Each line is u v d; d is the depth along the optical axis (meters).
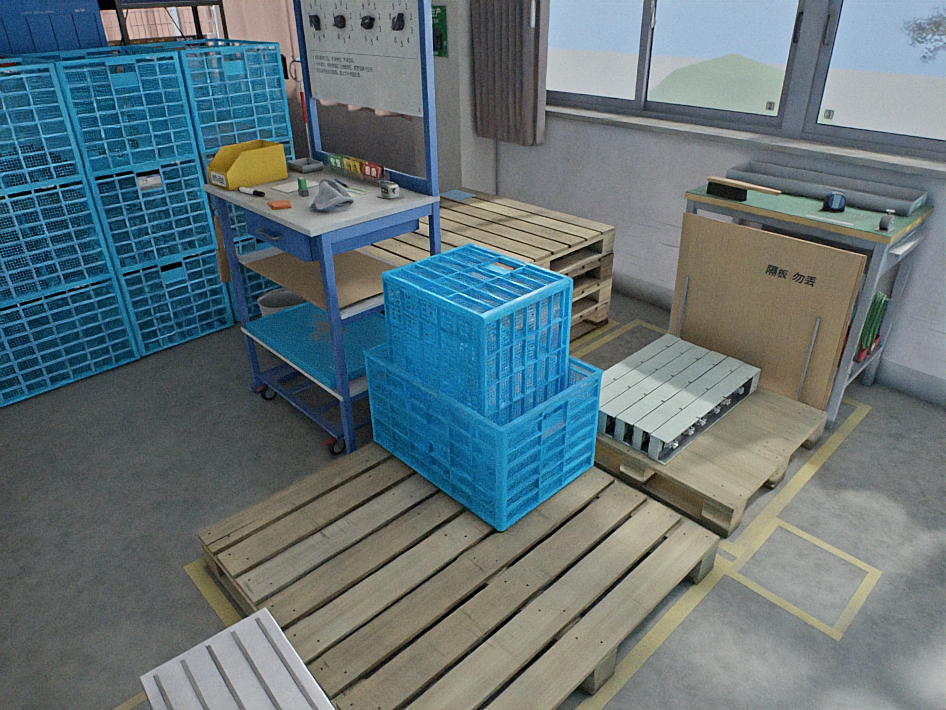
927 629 1.749
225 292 3.326
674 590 1.889
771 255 2.402
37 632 1.789
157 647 1.747
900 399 2.727
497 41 3.424
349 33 2.235
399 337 2.112
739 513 2.058
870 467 2.348
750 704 1.580
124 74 2.676
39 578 1.958
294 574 1.799
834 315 2.318
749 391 2.540
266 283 3.555
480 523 1.962
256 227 2.202
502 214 3.333
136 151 3.058
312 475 2.168
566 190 3.734
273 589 1.754
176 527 2.144
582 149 3.552
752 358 2.637
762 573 1.936
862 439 2.493
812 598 1.851
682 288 2.749
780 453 2.232
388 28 2.081
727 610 1.824
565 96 3.658
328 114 5.224
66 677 1.668
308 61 2.476
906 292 2.628
